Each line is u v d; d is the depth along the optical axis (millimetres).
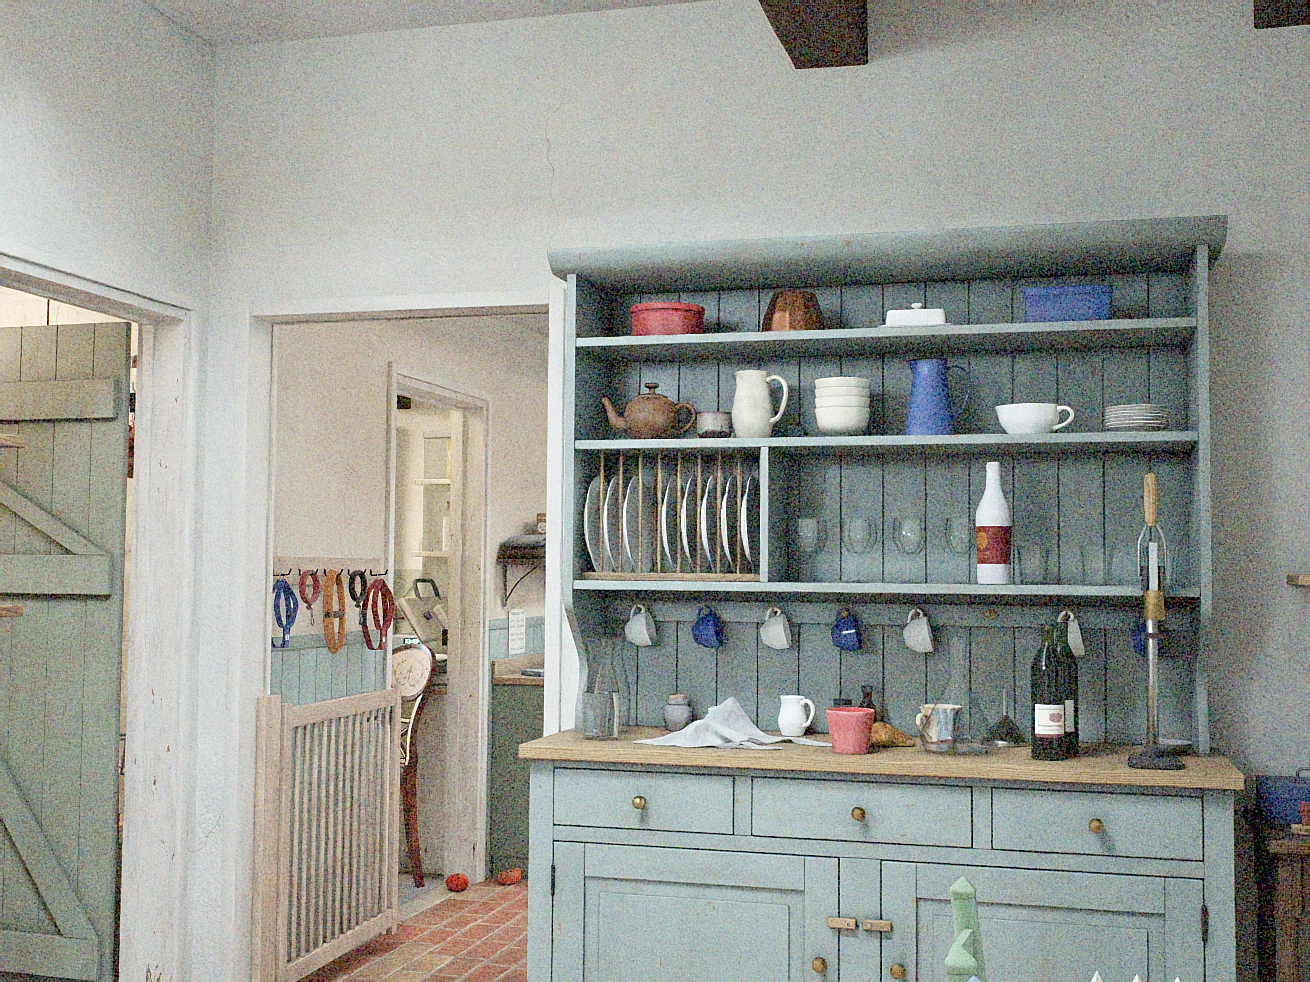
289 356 4783
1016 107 3751
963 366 3708
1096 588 3324
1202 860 3082
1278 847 3062
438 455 7242
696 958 3338
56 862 4155
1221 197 3609
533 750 3434
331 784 4727
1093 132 3699
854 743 3302
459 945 5239
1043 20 3746
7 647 4256
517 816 6395
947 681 3673
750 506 3720
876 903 3239
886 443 3466
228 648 4224
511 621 6681
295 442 4816
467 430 6400
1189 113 3640
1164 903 3085
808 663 3766
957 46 3800
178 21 4165
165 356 4199
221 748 4230
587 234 4033
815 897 3274
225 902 4180
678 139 3979
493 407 6520
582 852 3419
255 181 4312
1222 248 3340
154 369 4206
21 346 4305
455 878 6101
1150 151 3661
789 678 3777
